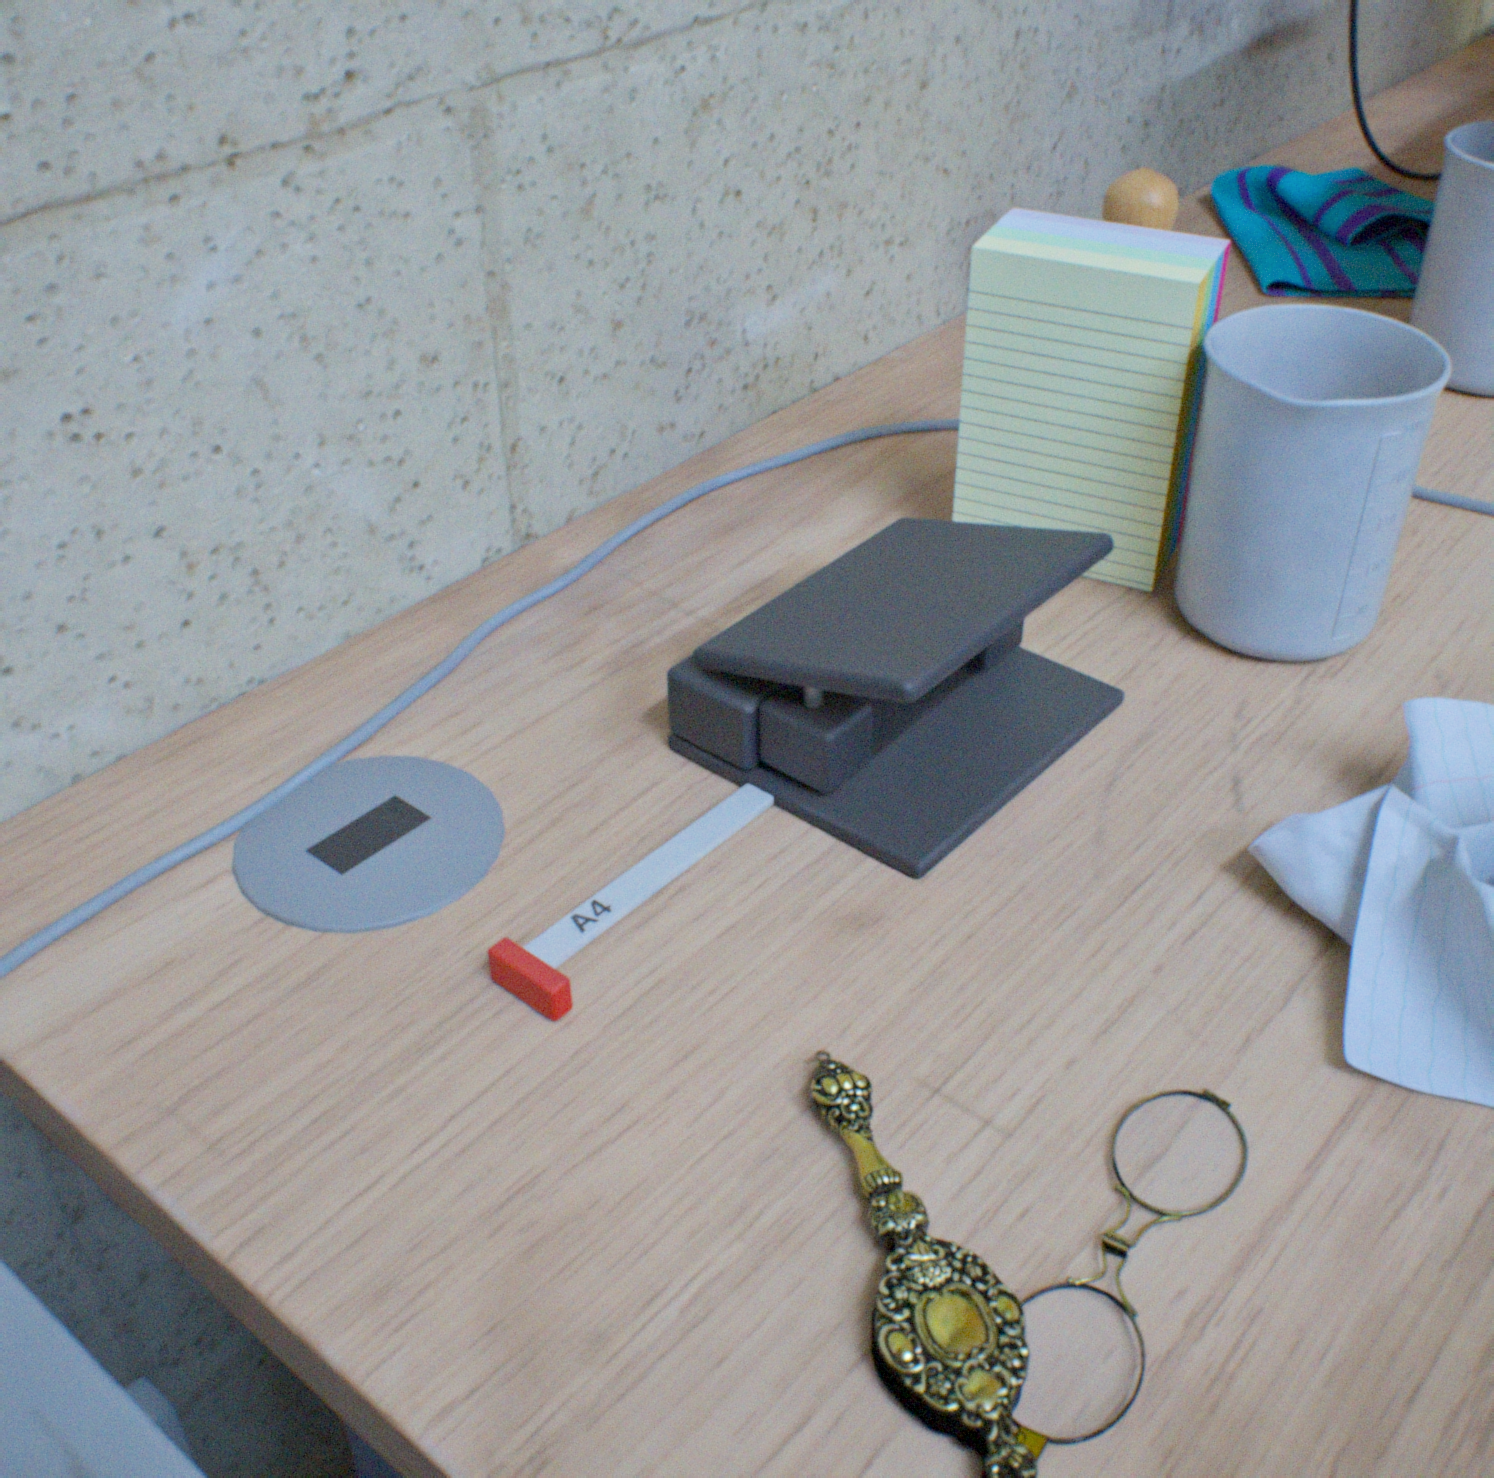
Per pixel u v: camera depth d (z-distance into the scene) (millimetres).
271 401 499
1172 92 855
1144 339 527
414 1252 360
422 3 486
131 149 435
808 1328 344
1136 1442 324
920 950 434
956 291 769
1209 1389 333
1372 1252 359
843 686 442
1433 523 613
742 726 475
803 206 659
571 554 599
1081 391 546
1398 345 522
